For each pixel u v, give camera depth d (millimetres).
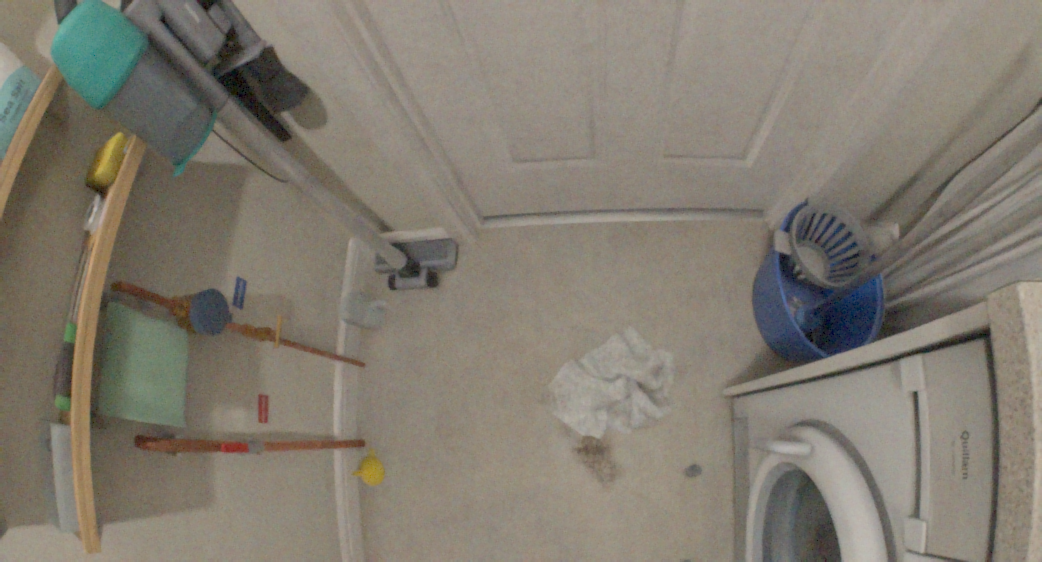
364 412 1058
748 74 644
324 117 586
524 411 1055
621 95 712
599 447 1031
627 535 980
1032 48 325
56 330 215
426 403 1062
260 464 655
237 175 602
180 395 408
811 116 736
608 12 519
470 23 522
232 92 409
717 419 1040
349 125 623
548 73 651
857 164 783
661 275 1126
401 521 990
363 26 449
